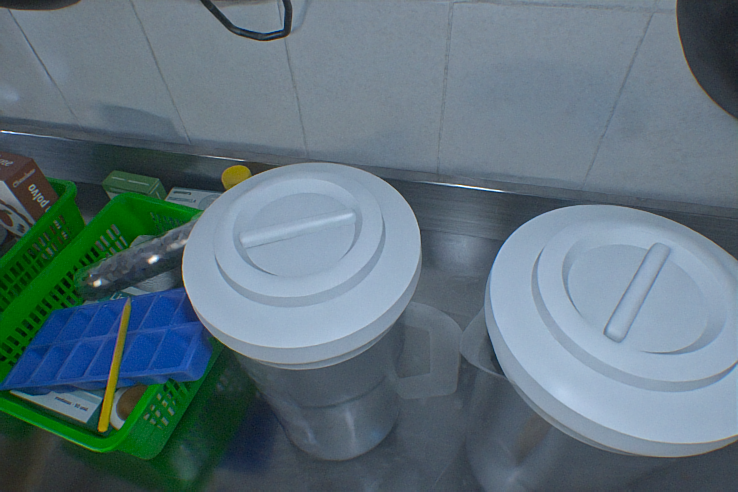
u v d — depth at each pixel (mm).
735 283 291
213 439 553
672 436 252
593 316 290
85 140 768
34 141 798
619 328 273
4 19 673
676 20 481
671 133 573
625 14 487
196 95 697
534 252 328
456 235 731
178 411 554
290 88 650
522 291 309
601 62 528
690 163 597
